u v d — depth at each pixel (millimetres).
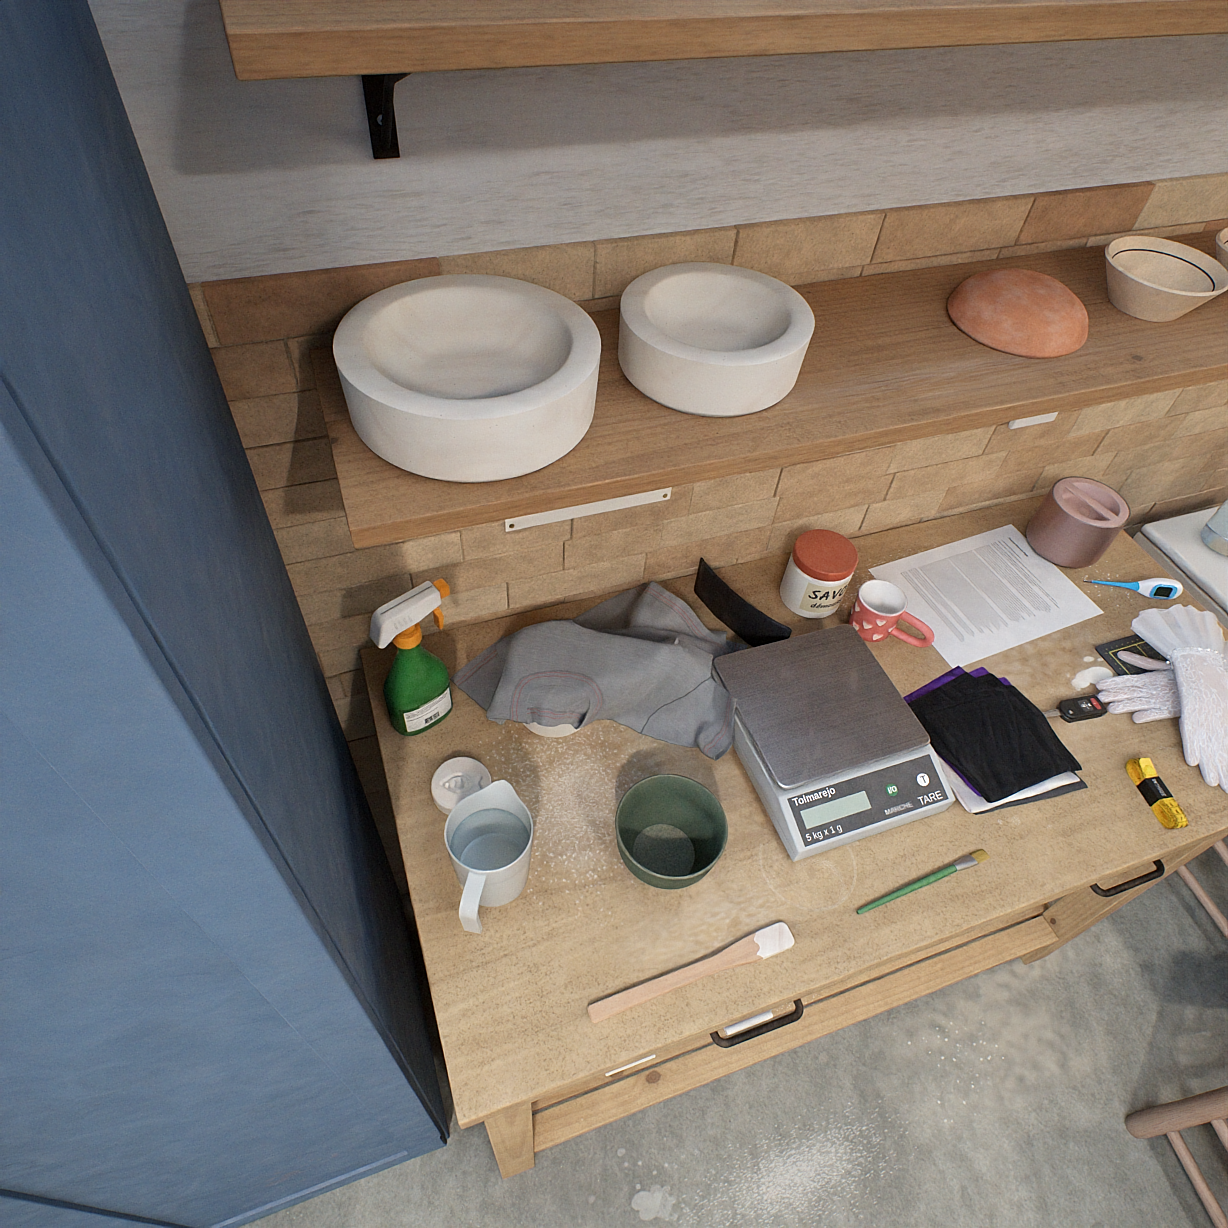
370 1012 797
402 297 718
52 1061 621
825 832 955
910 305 906
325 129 667
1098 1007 1721
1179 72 902
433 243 765
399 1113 1115
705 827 956
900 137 847
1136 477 1508
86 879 455
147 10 576
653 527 1152
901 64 789
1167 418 1394
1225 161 1022
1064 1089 1617
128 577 334
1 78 321
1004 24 523
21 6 377
